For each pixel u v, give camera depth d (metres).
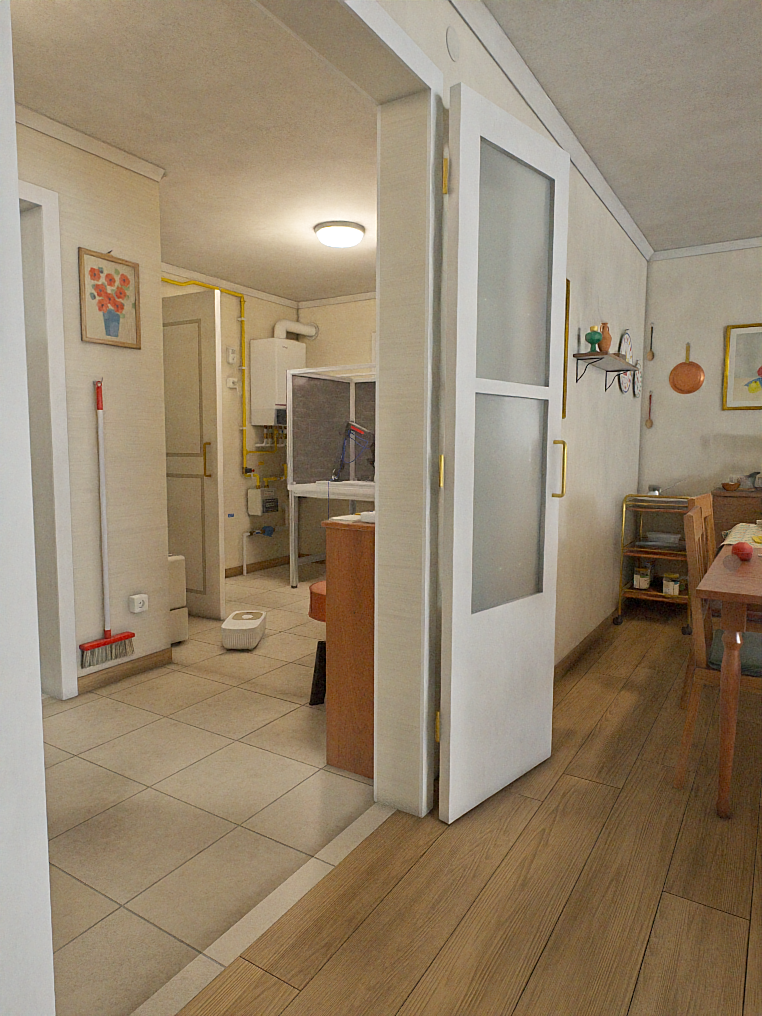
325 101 2.486
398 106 1.824
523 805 2.035
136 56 2.204
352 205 3.566
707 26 2.030
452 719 1.896
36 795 0.827
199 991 1.337
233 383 5.352
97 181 2.864
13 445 0.776
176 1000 1.315
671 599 3.926
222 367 5.303
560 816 1.975
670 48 2.144
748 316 4.156
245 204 3.560
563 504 3.076
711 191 3.344
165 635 3.320
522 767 2.204
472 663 1.949
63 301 2.762
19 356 0.779
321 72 2.293
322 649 2.801
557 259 2.138
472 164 1.783
